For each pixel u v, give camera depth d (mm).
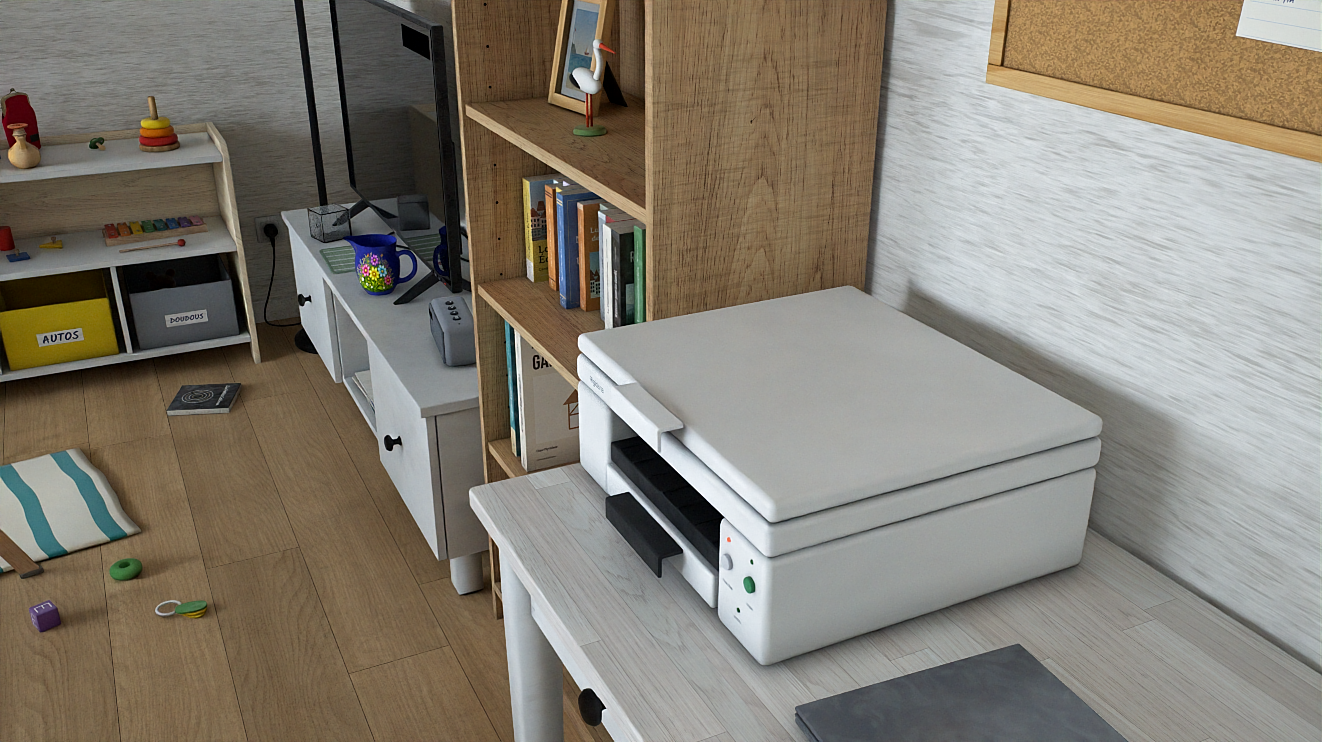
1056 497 1069
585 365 1232
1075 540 1106
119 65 3302
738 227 1364
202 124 3434
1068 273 1181
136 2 3263
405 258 2888
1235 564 1063
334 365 3002
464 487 2231
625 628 1043
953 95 1287
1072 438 1048
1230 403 1036
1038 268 1217
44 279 3381
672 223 1322
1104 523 1199
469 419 2181
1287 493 1001
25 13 3159
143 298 3254
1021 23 1161
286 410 3155
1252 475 1029
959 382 1127
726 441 1015
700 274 1365
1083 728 898
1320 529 980
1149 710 946
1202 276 1038
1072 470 1066
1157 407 1110
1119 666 996
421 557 2501
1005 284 1267
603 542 1172
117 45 3281
